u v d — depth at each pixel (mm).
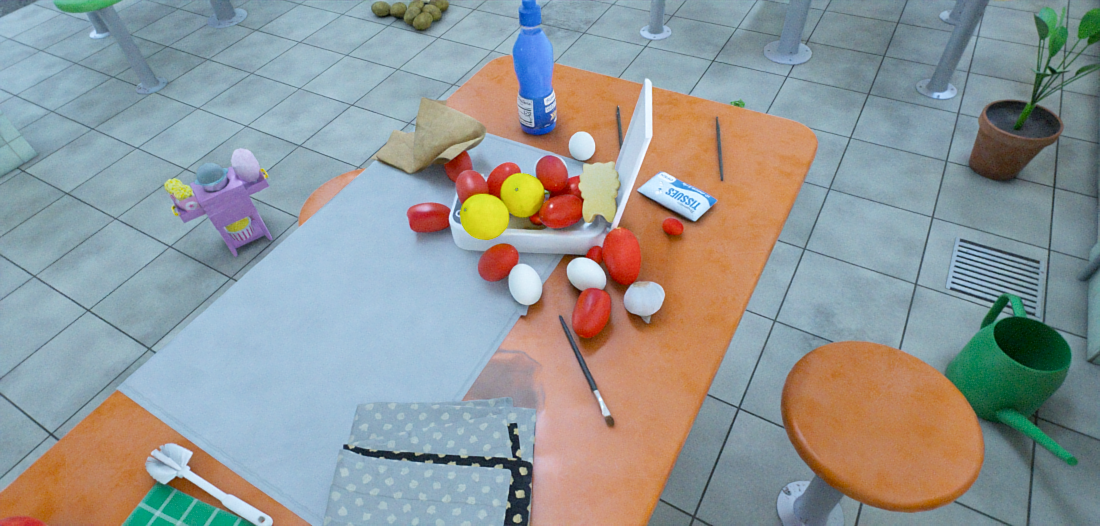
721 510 1355
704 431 1481
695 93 2426
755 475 1401
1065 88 2275
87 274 1994
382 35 2934
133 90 2759
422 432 702
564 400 733
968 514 1312
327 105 2561
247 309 863
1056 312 1632
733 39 2677
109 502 689
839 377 1060
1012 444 1406
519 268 816
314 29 3026
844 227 1891
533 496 659
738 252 869
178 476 682
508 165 904
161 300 1895
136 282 1954
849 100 2322
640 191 952
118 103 2693
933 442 972
